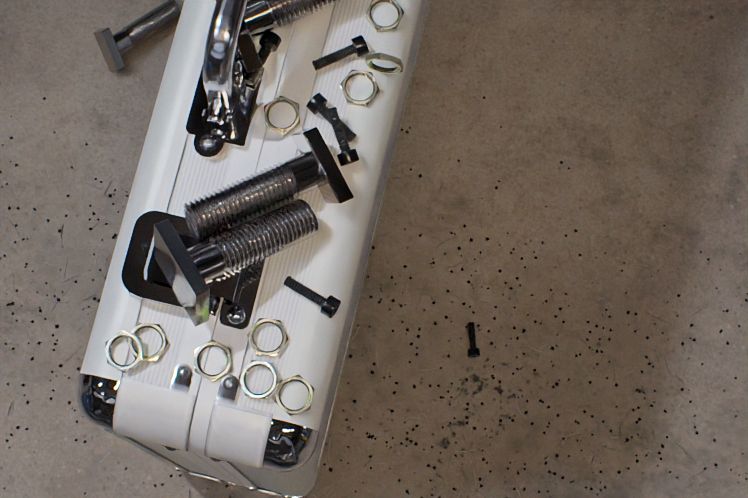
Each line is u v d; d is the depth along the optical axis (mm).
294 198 542
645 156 940
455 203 928
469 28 955
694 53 957
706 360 912
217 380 525
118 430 531
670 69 954
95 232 915
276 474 572
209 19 555
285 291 534
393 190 929
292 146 546
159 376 526
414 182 930
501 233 925
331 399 775
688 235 930
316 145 529
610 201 933
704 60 957
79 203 919
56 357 897
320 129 549
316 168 527
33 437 885
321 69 554
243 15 503
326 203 541
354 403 898
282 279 535
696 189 937
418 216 926
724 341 915
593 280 921
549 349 910
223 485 884
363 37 548
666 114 947
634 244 927
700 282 923
